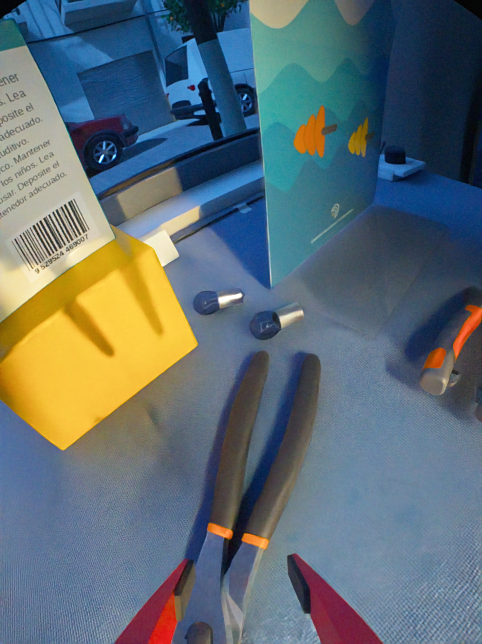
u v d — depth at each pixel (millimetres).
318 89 188
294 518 158
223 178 512
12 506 191
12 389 174
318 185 259
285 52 148
